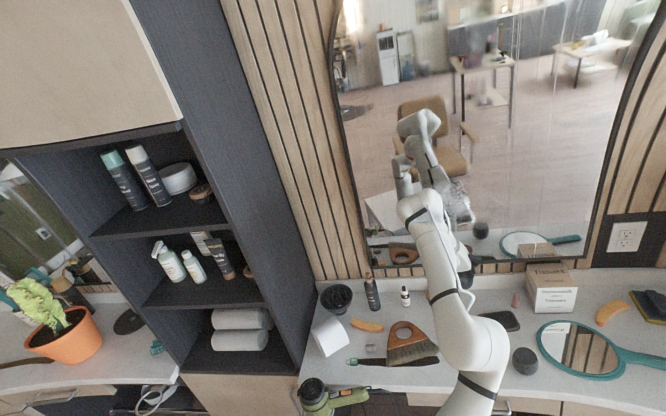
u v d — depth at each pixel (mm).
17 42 667
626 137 933
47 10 625
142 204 1065
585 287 1203
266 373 1202
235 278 1160
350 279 1388
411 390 1056
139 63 648
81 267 1340
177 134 1140
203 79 795
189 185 1118
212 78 832
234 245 1333
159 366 1322
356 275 1368
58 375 1410
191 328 1377
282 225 1152
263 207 1026
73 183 968
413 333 1170
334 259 1338
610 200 1031
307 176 1152
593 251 1137
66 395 1479
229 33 937
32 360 1513
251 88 1008
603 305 1135
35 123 761
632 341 1032
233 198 867
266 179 1067
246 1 883
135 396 2039
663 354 1001
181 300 1127
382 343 1191
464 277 984
